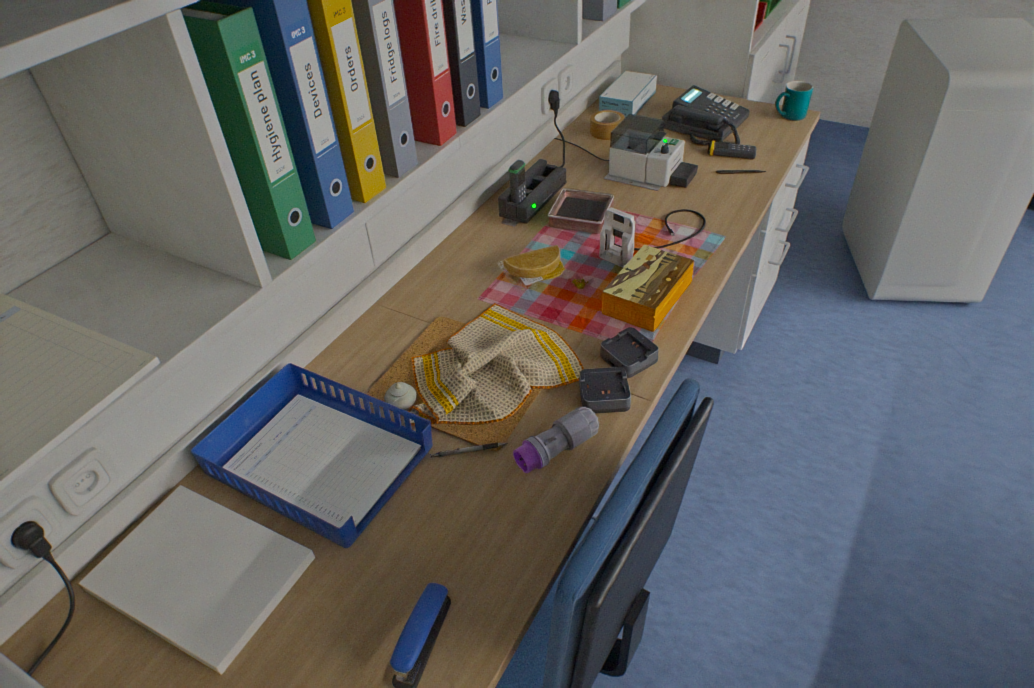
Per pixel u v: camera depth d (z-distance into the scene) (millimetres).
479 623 1085
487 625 1082
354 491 1268
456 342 1526
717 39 2354
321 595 1132
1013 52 2240
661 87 2483
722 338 2439
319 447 1346
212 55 821
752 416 2348
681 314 1590
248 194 949
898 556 1954
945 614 1828
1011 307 2679
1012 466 2152
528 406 1403
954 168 2321
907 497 2090
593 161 2121
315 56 921
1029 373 2428
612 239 1724
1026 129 2214
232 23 801
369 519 1218
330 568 1167
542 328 1574
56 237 1007
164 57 763
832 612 1847
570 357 1500
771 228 2192
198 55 833
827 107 3608
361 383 1479
